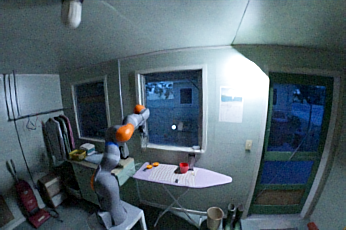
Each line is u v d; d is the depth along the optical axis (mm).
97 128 3561
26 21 477
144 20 794
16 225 1195
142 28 910
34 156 1720
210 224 1544
